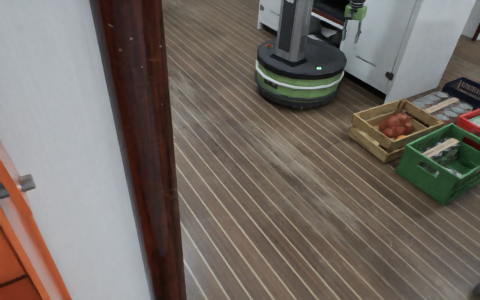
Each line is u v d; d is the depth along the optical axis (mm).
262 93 2244
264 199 1622
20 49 190
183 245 1419
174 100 2221
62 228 273
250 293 1277
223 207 1576
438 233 1514
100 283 333
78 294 326
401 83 2216
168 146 264
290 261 1382
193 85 2370
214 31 3082
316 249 1429
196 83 2392
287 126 2058
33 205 249
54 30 193
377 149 1844
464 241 1488
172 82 2389
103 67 218
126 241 318
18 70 195
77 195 263
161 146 258
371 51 2232
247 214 1551
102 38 203
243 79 2458
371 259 1404
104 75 221
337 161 1842
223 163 1795
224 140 1937
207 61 2644
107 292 345
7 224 180
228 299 1257
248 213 1556
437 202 1650
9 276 268
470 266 1398
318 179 1735
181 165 1772
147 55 213
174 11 3417
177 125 2024
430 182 1649
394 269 1374
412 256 1422
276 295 1275
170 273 356
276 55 2116
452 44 2260
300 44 2004
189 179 1700
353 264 1383
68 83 213
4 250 253
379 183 1730
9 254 257
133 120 236
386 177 1765
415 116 2021
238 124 2054
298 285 1308
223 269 1345
